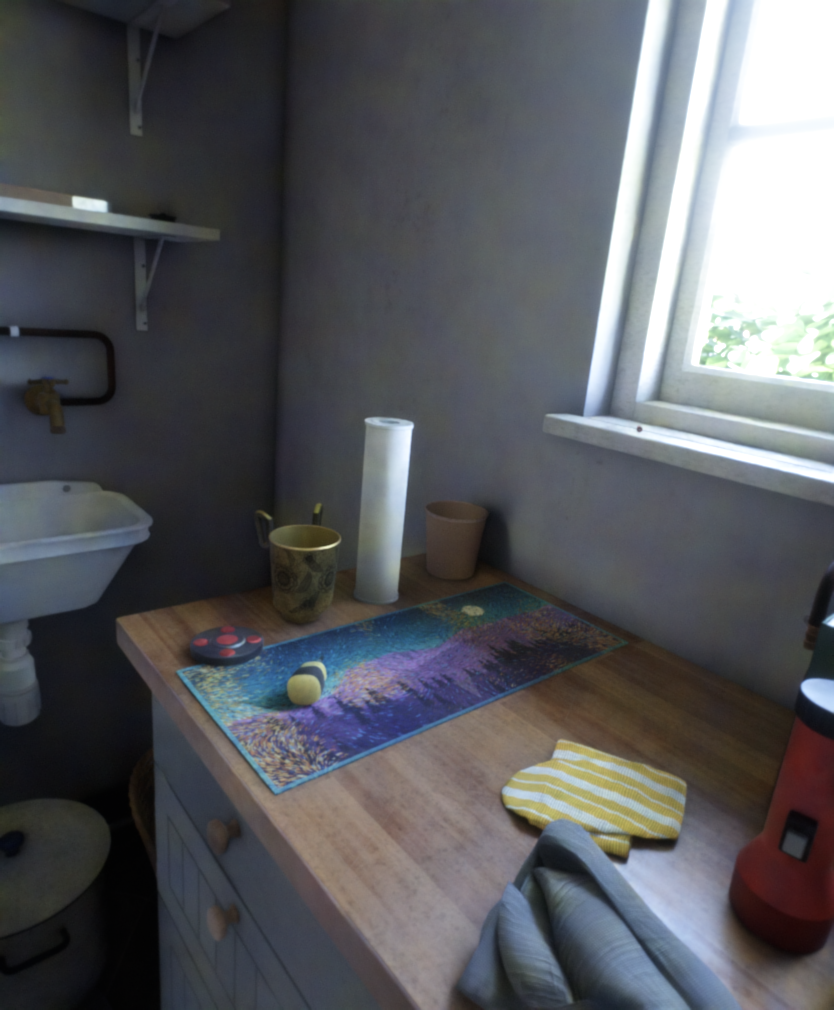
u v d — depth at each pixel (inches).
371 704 27.26
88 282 50.56
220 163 54.21
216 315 57.44
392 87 45.61
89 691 59.55
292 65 54.63
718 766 25.58
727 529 31.34
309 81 53.06
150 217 52.03
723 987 15.31
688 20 32.24
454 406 44.64
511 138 38.33
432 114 42.98
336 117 50.89
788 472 27.12
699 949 17.94
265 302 59.93
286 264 59.07
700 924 18.69
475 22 39.35
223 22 51.49
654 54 32.39
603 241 34.55
